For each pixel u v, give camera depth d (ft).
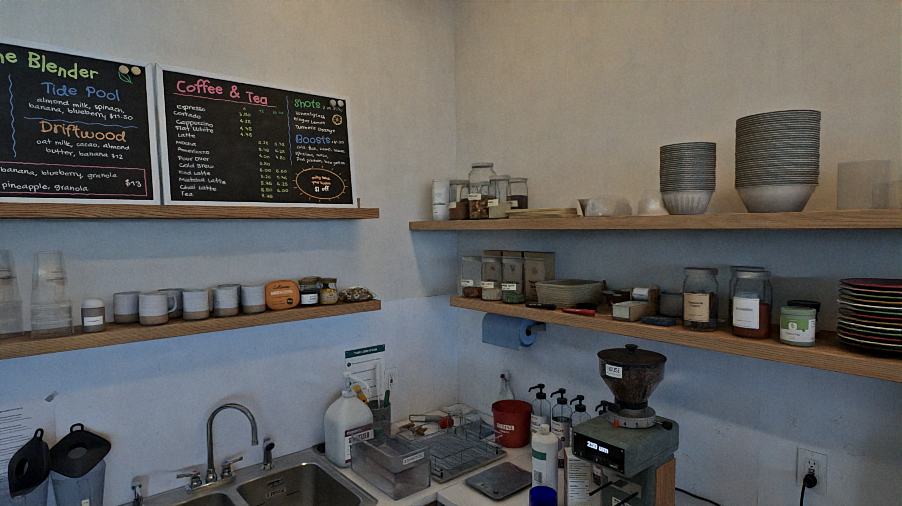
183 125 5.823
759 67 5.048
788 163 4.202
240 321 5.765
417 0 7.940
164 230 5.829
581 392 6.794
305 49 6.817
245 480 6.111
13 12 4.936
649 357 4.640
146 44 5.650
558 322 5.835
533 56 7.201
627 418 4.608
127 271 5.613
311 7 6.849
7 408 4.980
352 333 7.378
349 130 7.164
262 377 6.567
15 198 4.846
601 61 6.383
